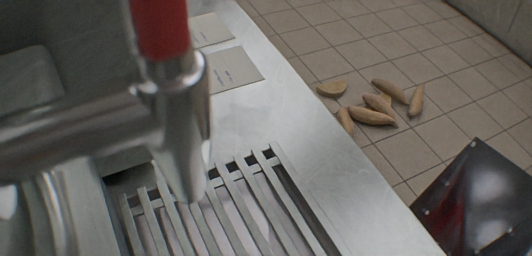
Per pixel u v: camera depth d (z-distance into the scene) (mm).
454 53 2015
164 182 341
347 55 1940
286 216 353
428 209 953
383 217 361
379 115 1583
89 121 95
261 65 503
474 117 1688
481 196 862
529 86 1871
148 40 87
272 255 300
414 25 2177
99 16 255
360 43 2018
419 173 1464
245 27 561
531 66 1995
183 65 97
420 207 837
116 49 278
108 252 195
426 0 2399
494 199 842
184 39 90
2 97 175
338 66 1877
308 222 350
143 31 85
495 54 2043
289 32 2052
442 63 1946
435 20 2235
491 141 1593
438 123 1650
